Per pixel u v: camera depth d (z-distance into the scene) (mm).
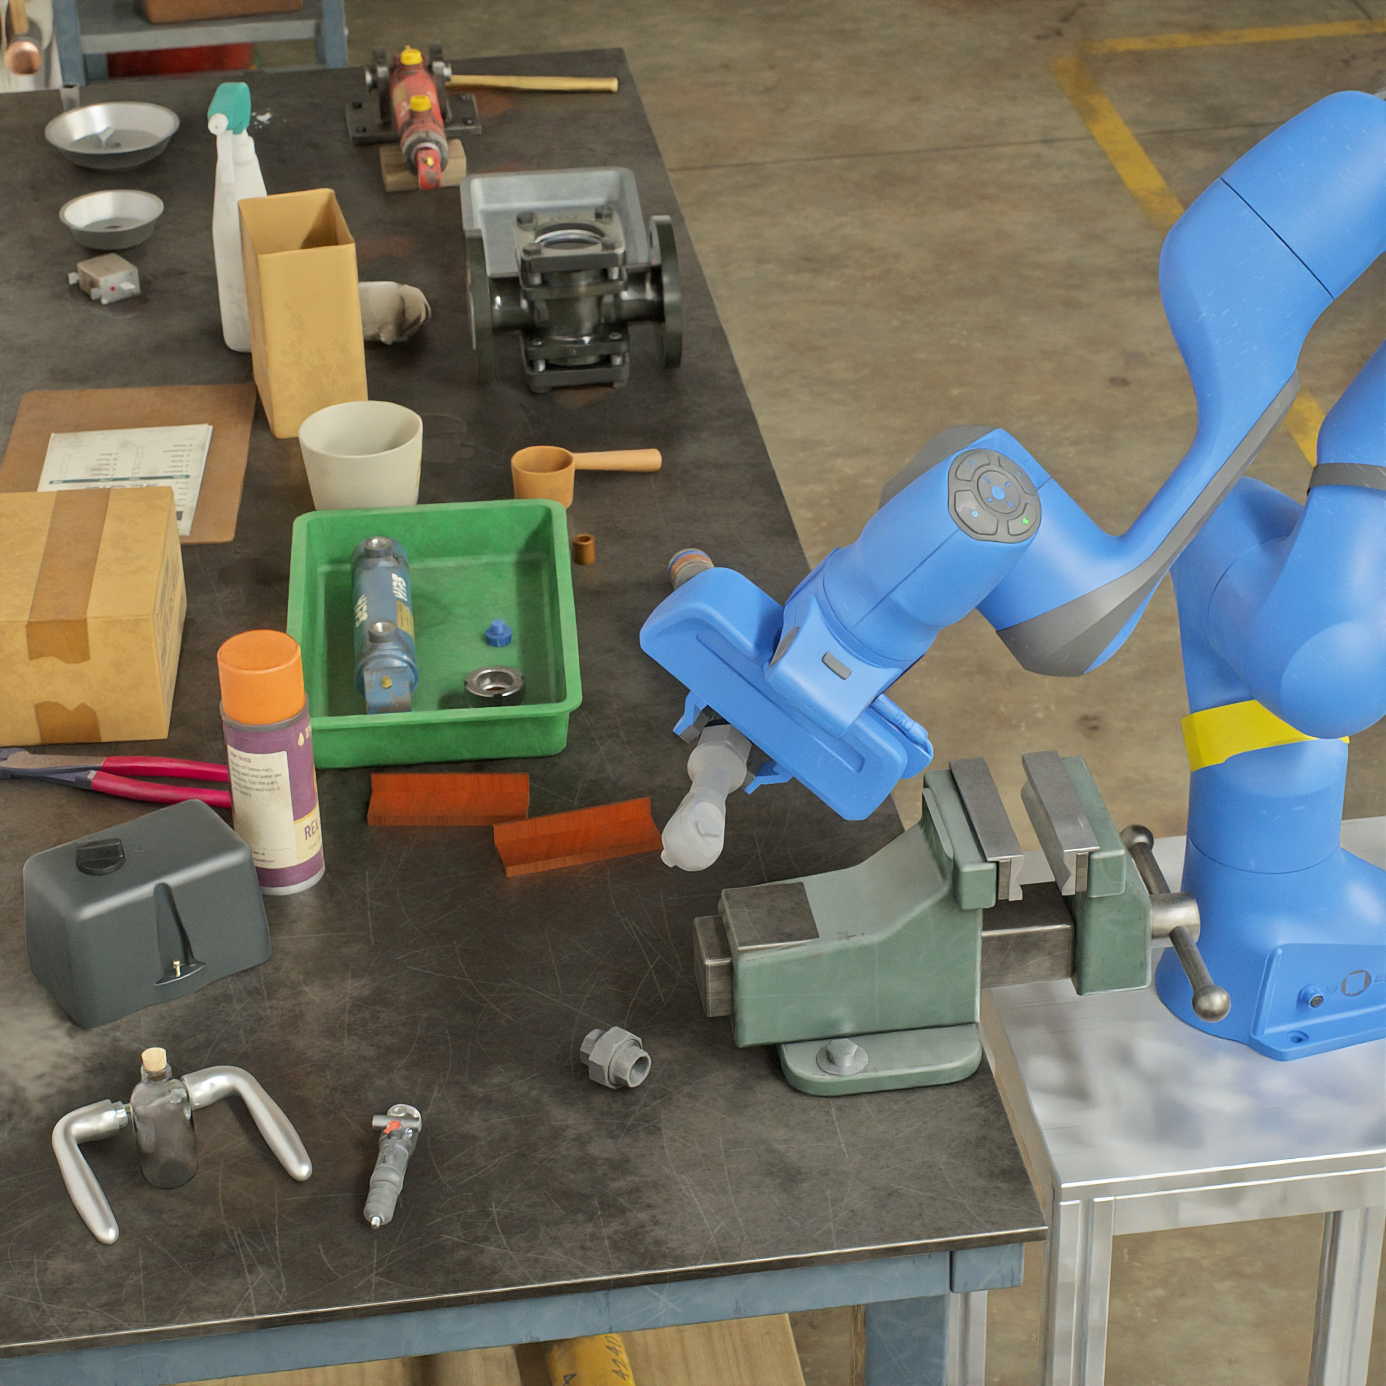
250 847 2486
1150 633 4556
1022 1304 3410
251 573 2926
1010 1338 3367
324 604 2869
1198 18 6593
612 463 3037
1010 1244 2180
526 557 2928
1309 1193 2335
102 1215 2164
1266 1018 2412
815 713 2120
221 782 2638
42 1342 2091
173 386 3244
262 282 3063
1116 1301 3410
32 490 3064
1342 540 2224
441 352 3302
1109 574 2153
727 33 6582
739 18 6653
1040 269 5588
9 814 2606
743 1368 3077
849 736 2211
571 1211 2185
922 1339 2278
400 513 2904
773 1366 3078
